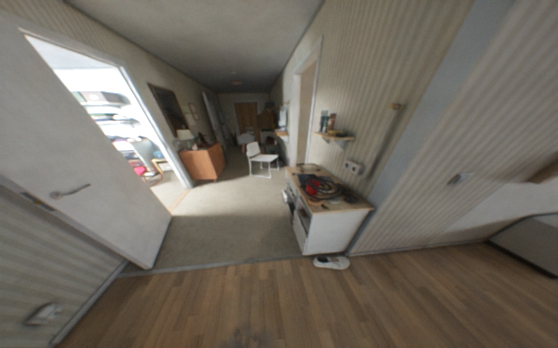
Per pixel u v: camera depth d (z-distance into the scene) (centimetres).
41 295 74.9
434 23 47.3
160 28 133.8
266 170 315.5
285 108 286.9
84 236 95.3
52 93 81.4
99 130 106.5
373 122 76.7
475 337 75.0
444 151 59.0
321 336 77.2
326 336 77.1
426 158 60.4
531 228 103.9
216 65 233.4
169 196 223.2
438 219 95.9
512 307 85.7
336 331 78.8
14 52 69.7
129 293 99.5
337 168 118.7
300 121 269.7
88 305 92.1
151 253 120.0
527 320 80.3
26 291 70.6
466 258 114.7
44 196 64.0
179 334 79.7
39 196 62.3
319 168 134.7
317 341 75.5
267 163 361.9
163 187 253.6
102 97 221.6
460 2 41.1
